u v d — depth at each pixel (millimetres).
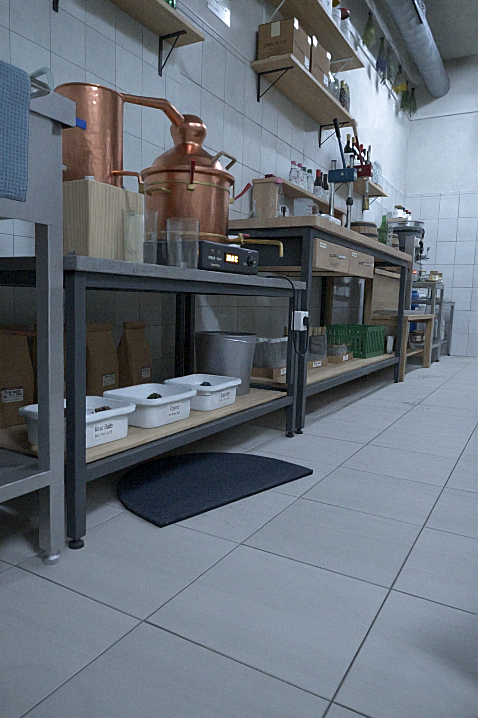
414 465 1777
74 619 874
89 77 1827
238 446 1937
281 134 3156
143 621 878
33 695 706
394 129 5364
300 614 909
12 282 1143
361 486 1556
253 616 899
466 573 1068
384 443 2046
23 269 1106
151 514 1270
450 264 5803
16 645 805
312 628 871
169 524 1246
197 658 789
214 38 2469
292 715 687
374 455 1879
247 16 2703
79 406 1082
